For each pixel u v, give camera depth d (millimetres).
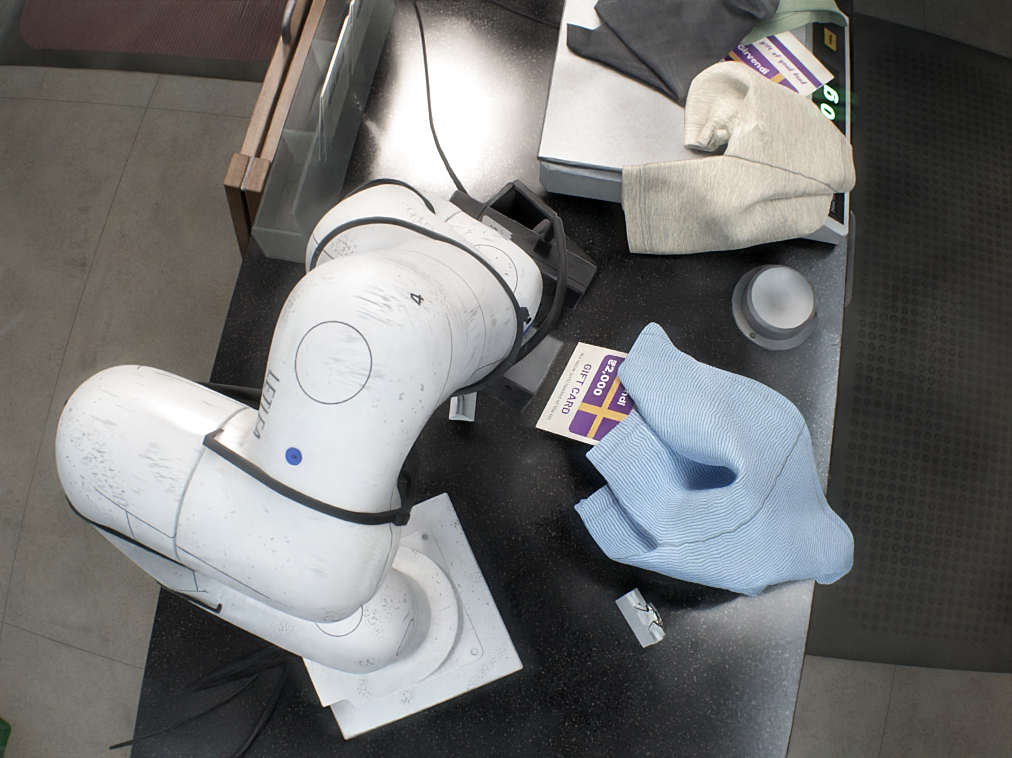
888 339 1852
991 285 1883
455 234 506
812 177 845
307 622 557
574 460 886
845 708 1660
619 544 798
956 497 1762
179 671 833
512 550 864
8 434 1815
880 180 1949
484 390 760
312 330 364
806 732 1650
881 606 1708
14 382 1846
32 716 1657
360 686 742
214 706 821
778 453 798
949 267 1894
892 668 1678
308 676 833
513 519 871
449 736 818
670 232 899
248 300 931
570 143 872
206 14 2080
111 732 1653
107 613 1718
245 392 494
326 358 361
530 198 861
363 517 374
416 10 1021
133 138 1996
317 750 814
